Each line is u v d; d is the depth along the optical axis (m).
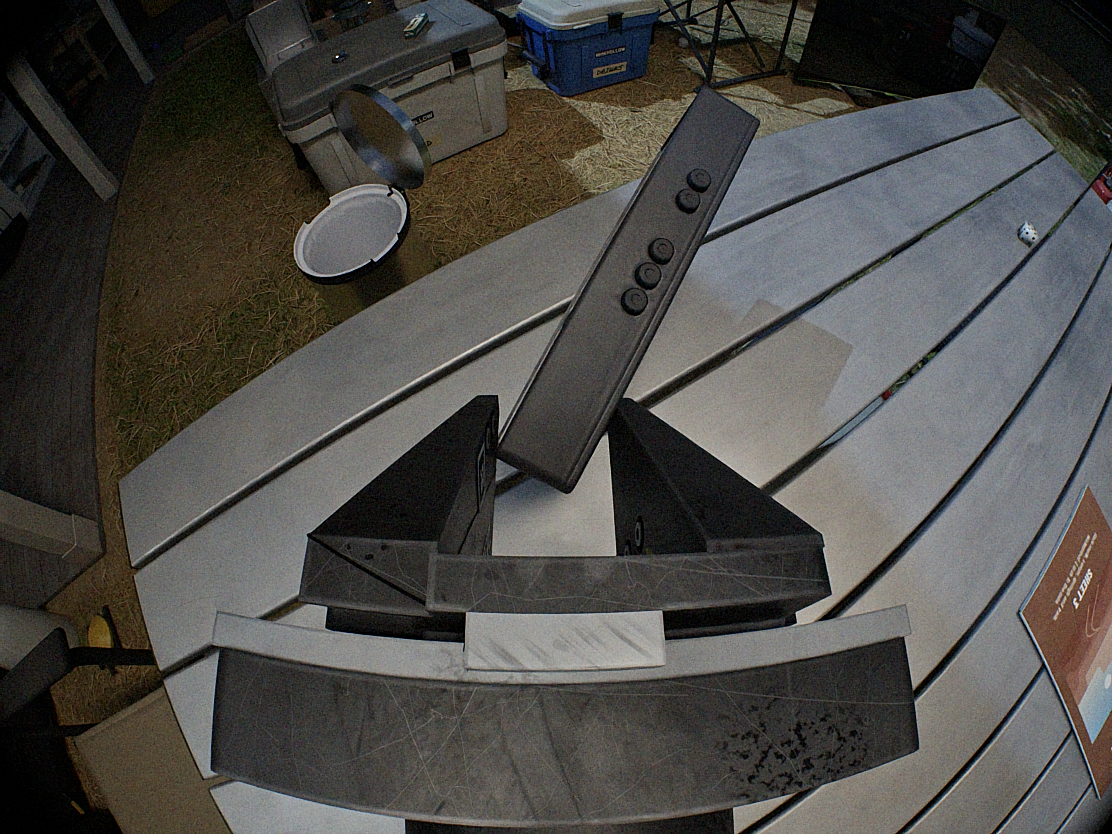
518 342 0.277
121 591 0.859
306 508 0.242
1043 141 0.403
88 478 0.969
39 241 1.518
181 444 0.259
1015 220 0.326
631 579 0.055
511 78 1.525
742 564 0.057
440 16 1.029
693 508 0.074
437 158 1.316
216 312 1.168
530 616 0.052
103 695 0.736
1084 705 0.162
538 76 1.435
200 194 1.408
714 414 0.257
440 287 0.294
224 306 1.174
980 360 0.267
